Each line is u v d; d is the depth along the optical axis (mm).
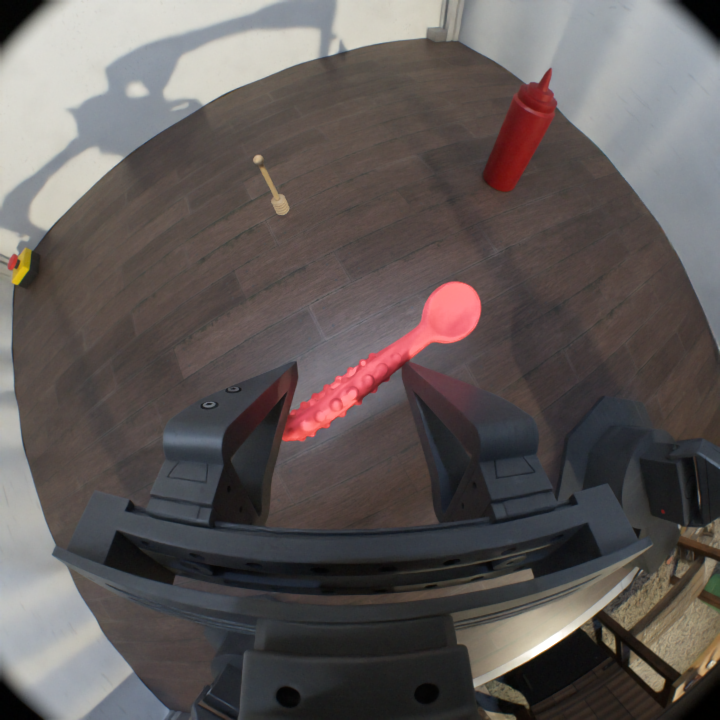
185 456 69
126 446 342
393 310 352
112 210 417
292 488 325
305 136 408
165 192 409
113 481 334
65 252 414
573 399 323
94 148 368
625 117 284
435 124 401
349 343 348
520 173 329
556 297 345
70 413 355
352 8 347
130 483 333
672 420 305
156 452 339
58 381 366
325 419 124
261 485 99
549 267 352
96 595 300
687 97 140
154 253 388
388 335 347
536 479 66
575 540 58
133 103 341
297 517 319
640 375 320
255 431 114
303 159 398
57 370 370
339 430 333
